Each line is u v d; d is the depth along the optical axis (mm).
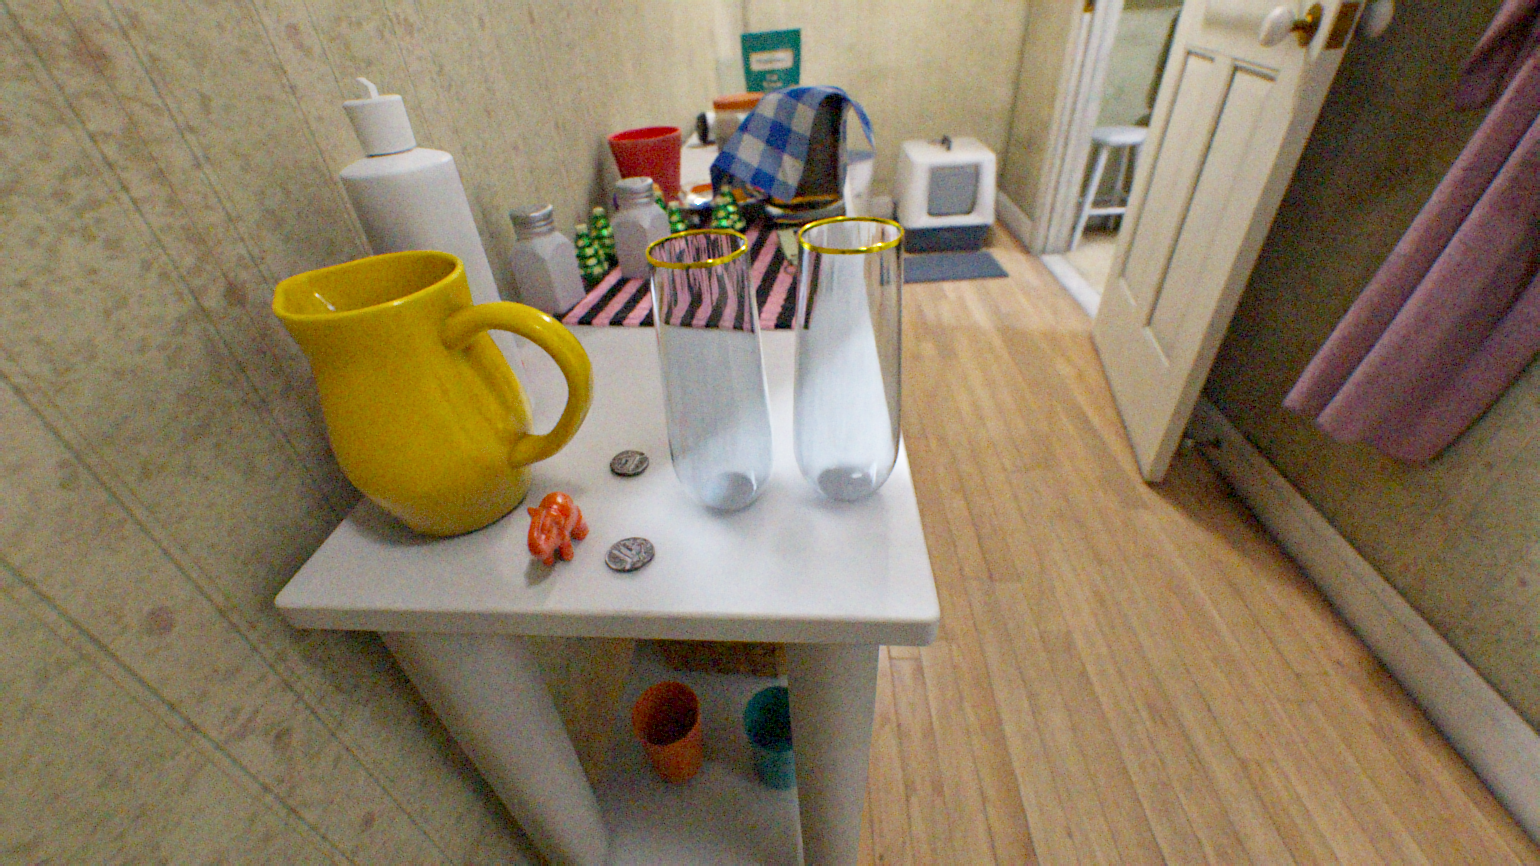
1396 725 978
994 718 1044
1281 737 978
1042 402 1794
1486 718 894
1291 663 1078
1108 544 1335
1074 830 898
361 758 411
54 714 246
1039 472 1545
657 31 1241
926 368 2009
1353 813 885
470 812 538
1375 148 1072
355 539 359
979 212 2700
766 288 606
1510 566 873
